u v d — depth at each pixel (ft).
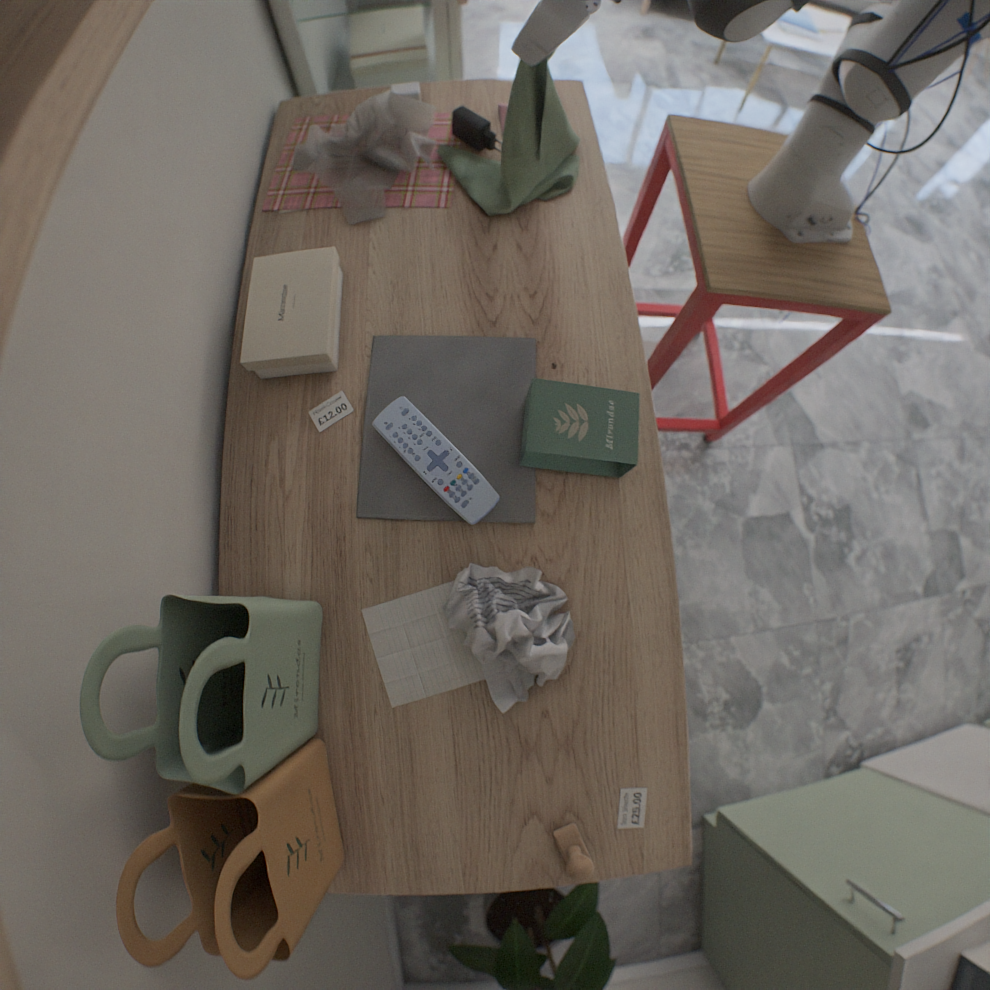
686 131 2.710
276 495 2.097
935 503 5.137
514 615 1.870
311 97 2.632
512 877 1.777
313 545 2.056
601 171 2.509
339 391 2.201
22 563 1.003
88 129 1.143
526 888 1.766
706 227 2.536
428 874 1.773
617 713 1.935
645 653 1.988
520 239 2.391
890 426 5.333
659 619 2.019
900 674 4.697
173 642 1.374
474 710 1.930
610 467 2.145
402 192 2.440
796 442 5.249
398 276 2.332
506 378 2.210
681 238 5.790
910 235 6.046
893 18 1.268
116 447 1.440
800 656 4.750
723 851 3.864
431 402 2.180
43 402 1.104
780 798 4.009
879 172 6.319
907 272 5.875
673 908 4.165
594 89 6.390
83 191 1.180
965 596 4.892
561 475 2.139
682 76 6.563
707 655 4.751
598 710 1.937
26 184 0.430
